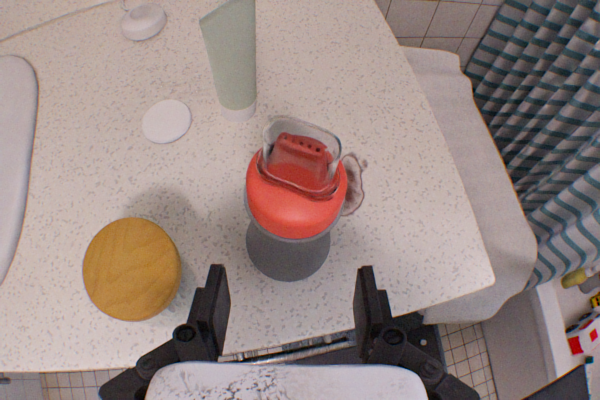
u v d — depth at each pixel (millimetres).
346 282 344
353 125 408
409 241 361
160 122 391
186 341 153
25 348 296
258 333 322
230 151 388
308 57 443
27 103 390
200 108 407
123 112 402
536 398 354
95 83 418
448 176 391
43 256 334
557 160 637
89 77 422
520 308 883
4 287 317
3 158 359
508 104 705
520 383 878
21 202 345
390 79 437
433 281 347
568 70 537
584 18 450
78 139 387
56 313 314
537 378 800
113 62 432
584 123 501
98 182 368
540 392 357
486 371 1083
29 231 343
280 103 414
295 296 337
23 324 305
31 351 296
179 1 480
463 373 1081
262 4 480
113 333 313
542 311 774
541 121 640
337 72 436
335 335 1117
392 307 336
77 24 463
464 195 383
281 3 482
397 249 357
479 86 794
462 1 643
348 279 345
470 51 803
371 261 352
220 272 186
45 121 395
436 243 361
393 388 117
